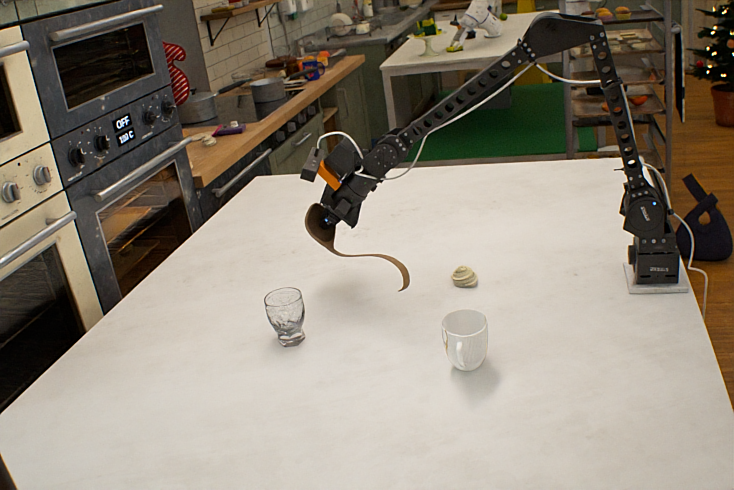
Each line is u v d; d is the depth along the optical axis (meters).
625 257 1.454
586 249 1.520
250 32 4.016
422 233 1.746
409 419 1.074
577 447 0.948
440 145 4.403
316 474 0.987
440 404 1.097
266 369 1.271
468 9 4.096
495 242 1.630
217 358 1.332
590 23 1.156
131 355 1.387
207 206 2.308
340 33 4.919
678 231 2.972
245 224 1.996
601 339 1.188
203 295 1.602
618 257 1.459
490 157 4.062
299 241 1.818
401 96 5.158
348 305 1.455
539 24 1.182
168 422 1.156
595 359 1.137
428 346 1.262
